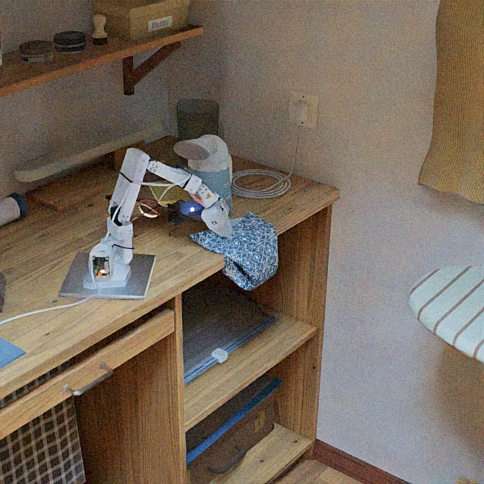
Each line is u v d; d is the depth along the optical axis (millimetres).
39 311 1741
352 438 2573
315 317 2459
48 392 1654
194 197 1931
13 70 1922
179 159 2424
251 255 2000
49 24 2119
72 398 1969
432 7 1941
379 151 2167
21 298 1787
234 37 2313
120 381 2134
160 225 2080
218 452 2460
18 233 2033
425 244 2181
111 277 1820
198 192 1884
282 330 2452
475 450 2309
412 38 2000
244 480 2488
